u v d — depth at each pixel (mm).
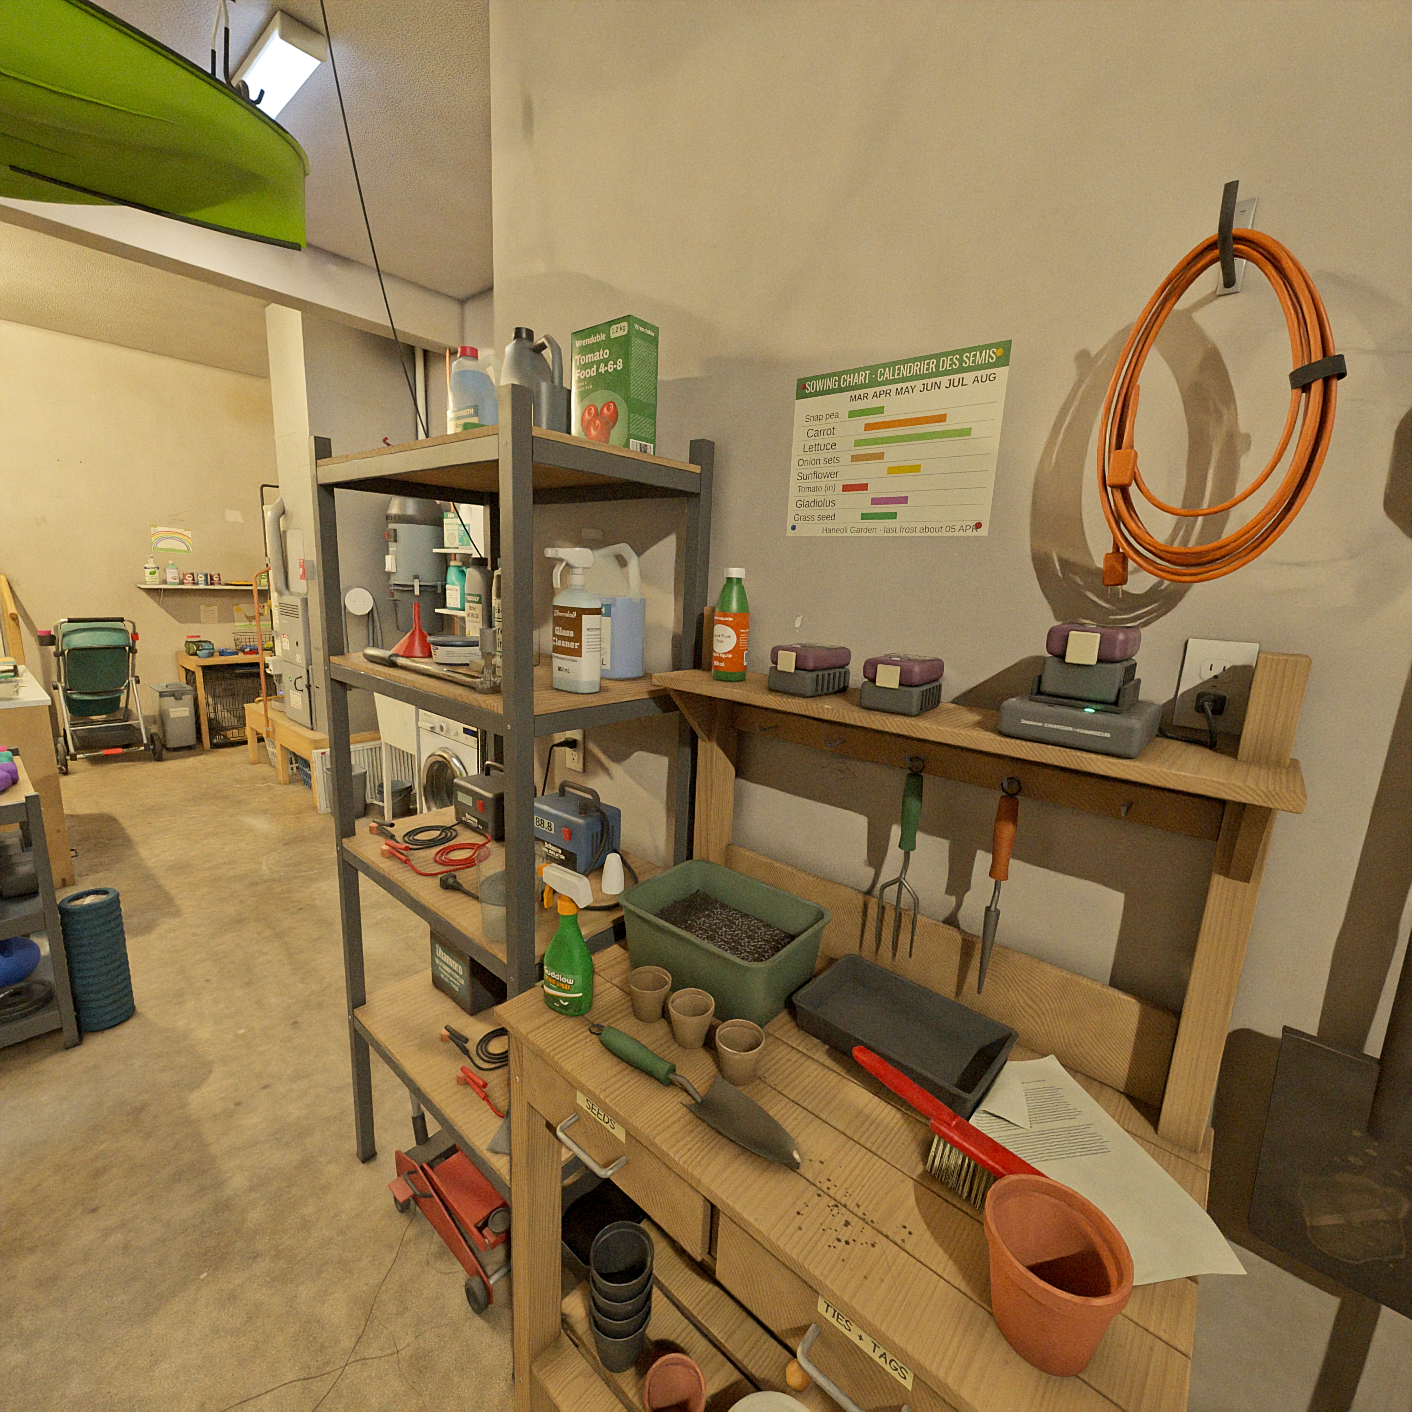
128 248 2762
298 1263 1475
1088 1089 903
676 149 1256
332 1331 1348
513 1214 1093
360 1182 1674
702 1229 772
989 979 1000
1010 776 943
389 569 3978
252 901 3004
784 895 1148
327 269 3276
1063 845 954
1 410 4546
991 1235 588
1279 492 679
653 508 1407
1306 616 755
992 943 954
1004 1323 592
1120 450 769
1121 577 809
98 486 4978
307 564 3936
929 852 1090
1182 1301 636
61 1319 1347
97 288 3869
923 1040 980
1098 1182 759
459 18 1834
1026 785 930
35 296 4039
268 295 3191
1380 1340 788
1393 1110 710
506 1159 1245
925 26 944
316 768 4028
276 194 1339
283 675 4466
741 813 1348
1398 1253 726
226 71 1255
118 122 1054
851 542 1115
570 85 1419
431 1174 1566
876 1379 626
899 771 1108
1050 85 855
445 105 2185
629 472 1097
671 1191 797
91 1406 1213
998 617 975
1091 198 840
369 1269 1469
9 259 3530
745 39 1133
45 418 4711
